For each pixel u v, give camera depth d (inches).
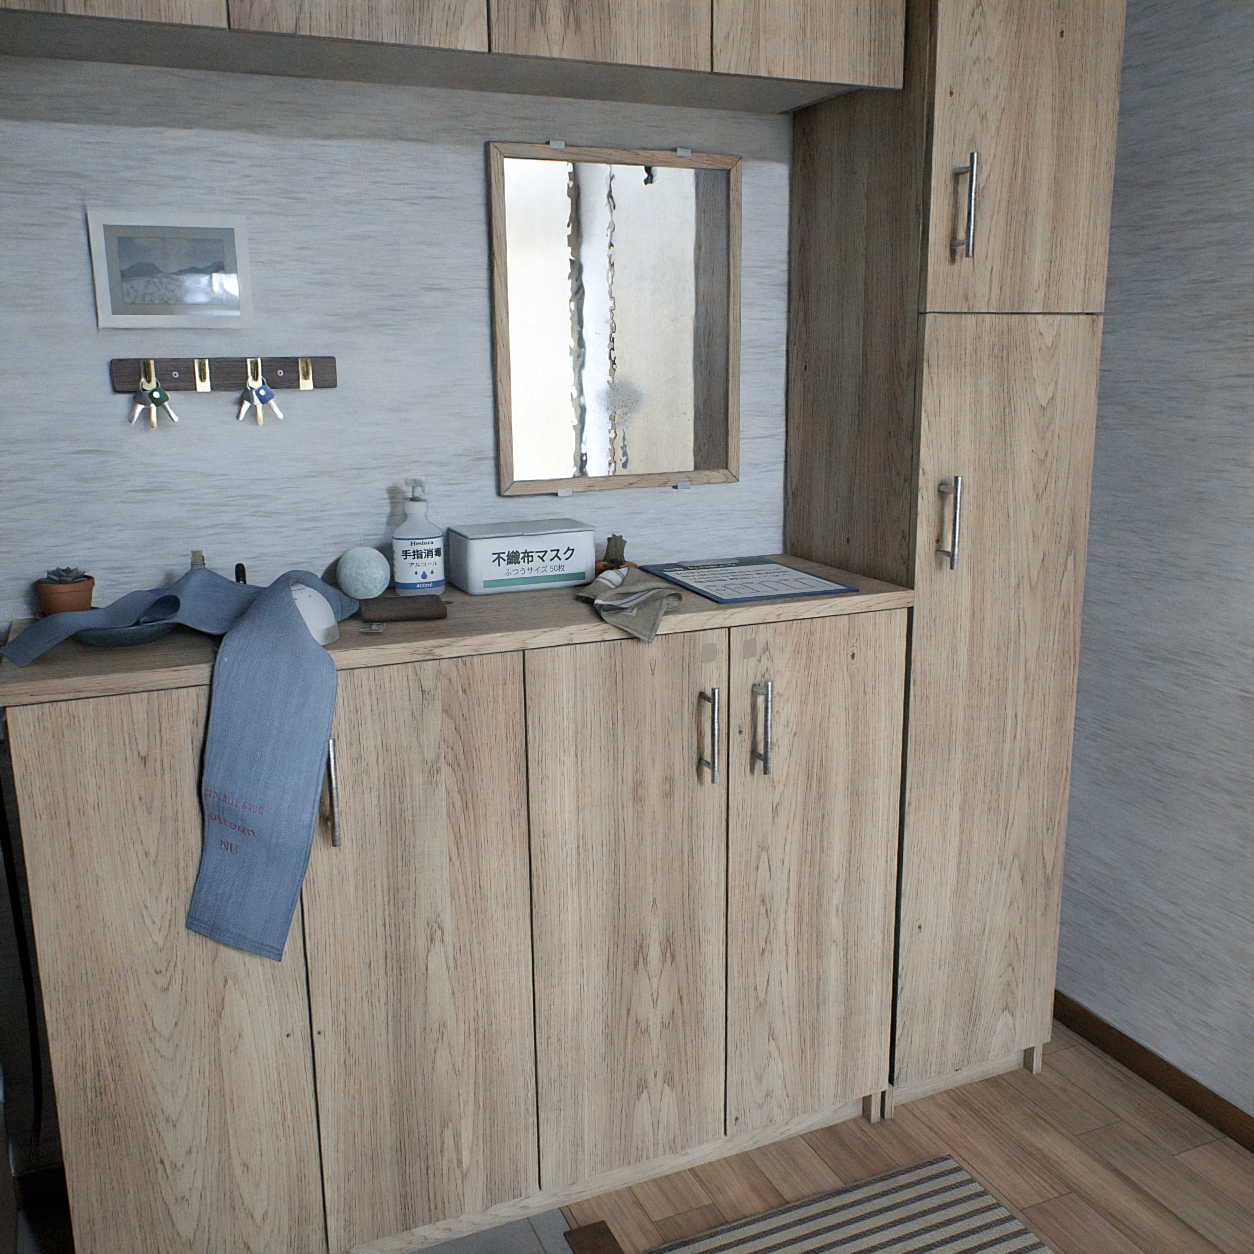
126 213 65.77
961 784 78.05
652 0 62.43
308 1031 63.41
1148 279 79.68
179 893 59.30
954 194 69.16
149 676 56.51
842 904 76.07
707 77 69.45
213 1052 61.57
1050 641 78.70
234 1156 63.13
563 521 77.31
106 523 69.04
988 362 72.40
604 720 66.79
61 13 52.28
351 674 60.59
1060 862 83.00
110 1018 59.15
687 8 63.25
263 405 71.19
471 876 65.42
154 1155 61.39
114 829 57.47
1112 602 85.26
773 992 75.24
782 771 72.24
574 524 75.91
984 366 72.34
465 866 65.16
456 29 58.86
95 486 68.43
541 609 68.71
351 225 71.18
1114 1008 88.91
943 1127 81.44
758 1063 75.87
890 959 78.56
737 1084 75.53
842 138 75.71
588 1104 71.36
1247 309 73.14
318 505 73.59
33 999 63.88
